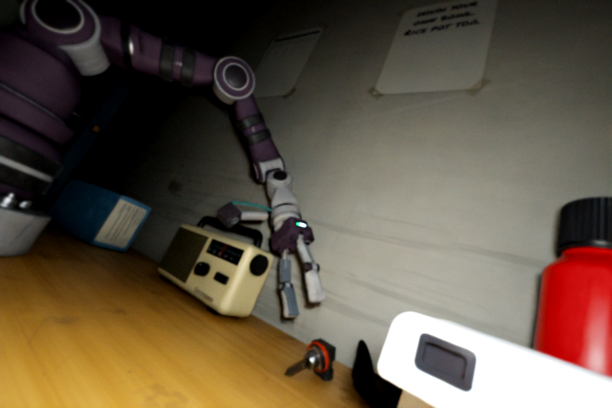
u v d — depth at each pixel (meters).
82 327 0.173
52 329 0.156
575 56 0.405
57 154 0.278
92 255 0.401
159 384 0.144
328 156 0.543
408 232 0.402
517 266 0.323
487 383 0.057
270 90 0.750
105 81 0.864
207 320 0.302
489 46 0.486
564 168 0.346
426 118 0.478
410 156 0.458
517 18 0.485
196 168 0.742
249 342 0.282
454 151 0.426
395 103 0.526
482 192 0.380
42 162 0.257
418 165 0.444
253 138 0.394
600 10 0.419
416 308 0.353
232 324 0.327
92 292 0.244
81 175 1.116
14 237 0.243
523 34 0.464
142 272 0.424
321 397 0.212
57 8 0.261
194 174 0.733
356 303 0.390
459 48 0.514
